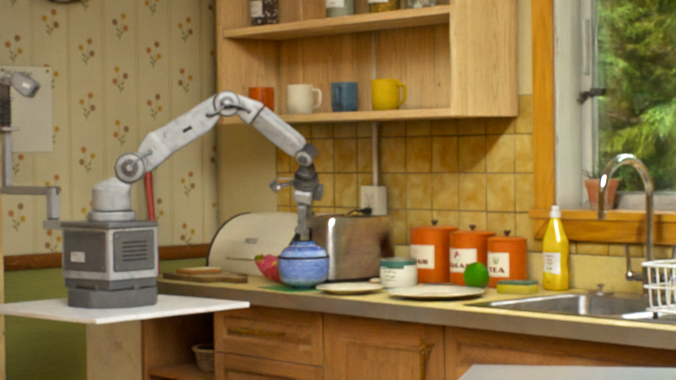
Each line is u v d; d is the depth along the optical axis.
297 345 4.117
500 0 4.208
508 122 4.296
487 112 4.179
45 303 3.977
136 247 3.854
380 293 4.041
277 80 5.022
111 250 3.799
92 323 3.589
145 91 5.123
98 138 5.002
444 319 3.632
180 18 5.215
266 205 5.121
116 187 3.885
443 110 4.140
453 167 4.462
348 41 4.770
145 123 5.124
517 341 3.514
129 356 3.906
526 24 4.236
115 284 3.815
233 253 4.742
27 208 4.830
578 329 3.326
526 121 4.247
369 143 4.732
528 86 4.237
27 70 4.822
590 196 4.084
